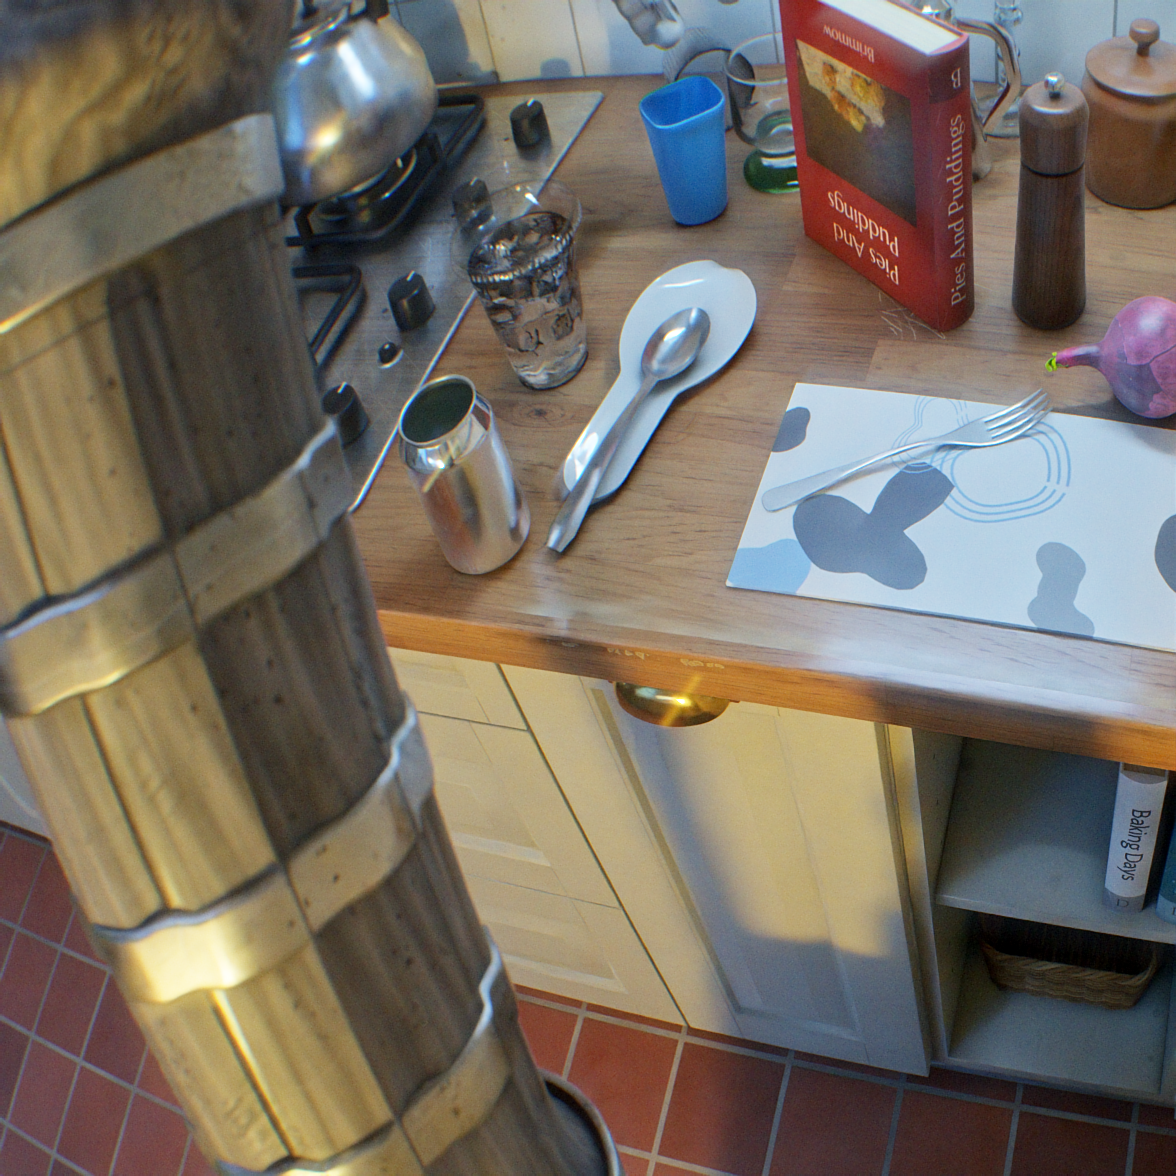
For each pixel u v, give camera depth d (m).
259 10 0.152
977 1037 1.393
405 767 0.230
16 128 0.116
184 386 0.163
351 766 0.208
